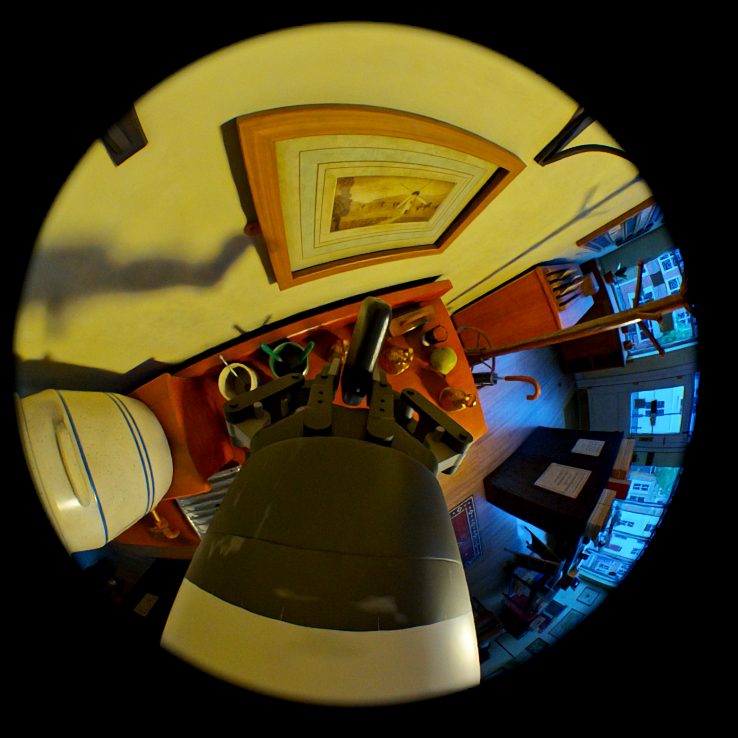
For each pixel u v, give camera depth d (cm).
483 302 117.6
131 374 27.9
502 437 158.6
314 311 47.7
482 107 5.7
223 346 42.9
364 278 40.0
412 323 51.9
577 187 13.6
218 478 41.0
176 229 11.2
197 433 31.6
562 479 88.0
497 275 74.8
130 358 23.3
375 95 5.9
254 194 11.0
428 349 55.6
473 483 147.9
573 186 13.7
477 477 149.3
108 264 8.1
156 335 23.4
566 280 70.2
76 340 9.8
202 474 26.3
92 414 10.5
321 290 38.2
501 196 20.4
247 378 45.7
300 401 13.5
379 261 30.5
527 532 156.9
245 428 9.1
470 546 139.9
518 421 164.7
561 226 31.8
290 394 13.3
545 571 86.5
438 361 49.9
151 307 17.6
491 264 56.2
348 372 15.9
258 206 12.4
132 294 13.5
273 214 14.0
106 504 7.3
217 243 15.9
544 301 75.2
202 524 35.9
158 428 23.3
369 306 13.8
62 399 6.2
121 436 14.1
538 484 102.2
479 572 138.4
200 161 6.8
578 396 197.9
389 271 40.6
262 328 44.0
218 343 39.9
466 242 35.9
